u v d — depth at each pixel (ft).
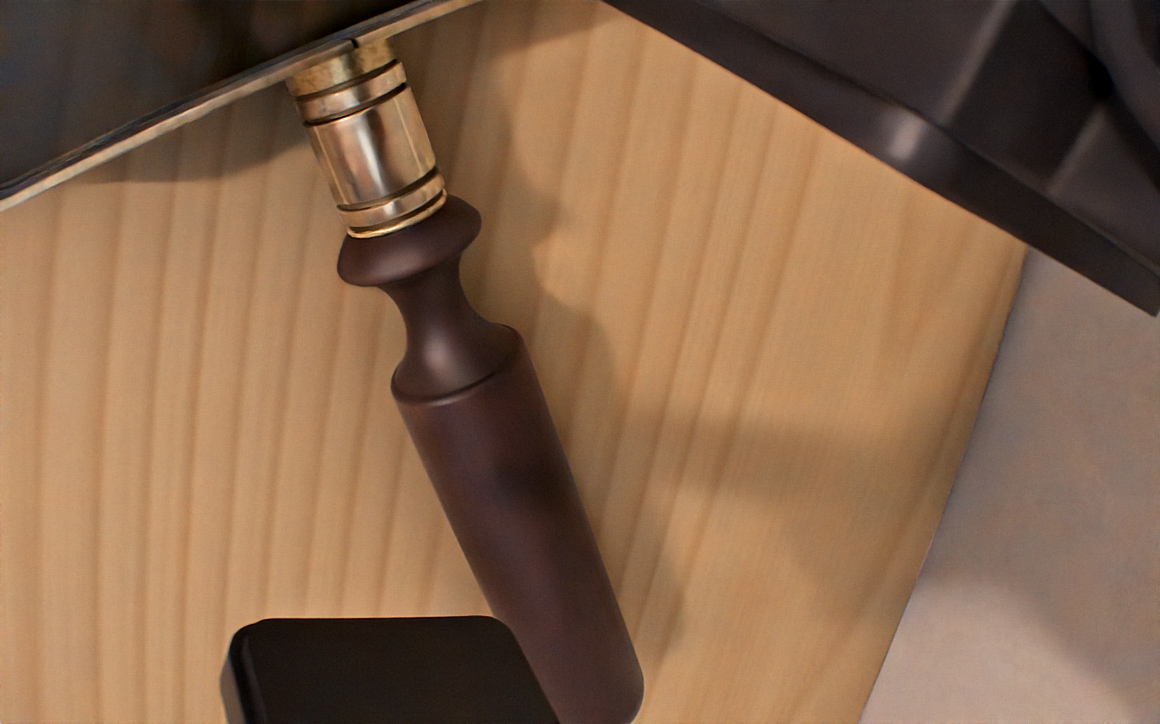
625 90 0.444
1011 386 0.695
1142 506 0.589
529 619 0.455
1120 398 0.610
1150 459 0.586
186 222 0.364
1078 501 0.635
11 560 0.371
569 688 0.484
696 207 0.491
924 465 0.686
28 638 0.387
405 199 0.349
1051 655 0.644
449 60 0.395
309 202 0.387
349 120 0.329
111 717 0.422
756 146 0.496
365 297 0.416
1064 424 0.650
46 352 0.351
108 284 0.356
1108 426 0.617
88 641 0.403
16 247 0.331
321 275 0.402
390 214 0.350
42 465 0.366
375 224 0.354
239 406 0.404
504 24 0.401
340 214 0.361
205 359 0.388
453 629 0.298
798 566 0.649
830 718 0.756
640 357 0.508
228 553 0.426
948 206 0.595
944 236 0.604
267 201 0.378
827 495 0.636
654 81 0.450
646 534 0.559
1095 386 0.628
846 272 0.566
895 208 0.569
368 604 0.476
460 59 0.398
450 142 0.410
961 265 0.624
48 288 0.343
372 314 0.421
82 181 0.336
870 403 0.624
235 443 0.409
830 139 0.521
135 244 0.356
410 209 0.352
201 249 0.371
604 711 0.499
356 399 0.432
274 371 0.407
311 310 0.405
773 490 0.604
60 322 0.351
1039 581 0.660
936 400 0.664
